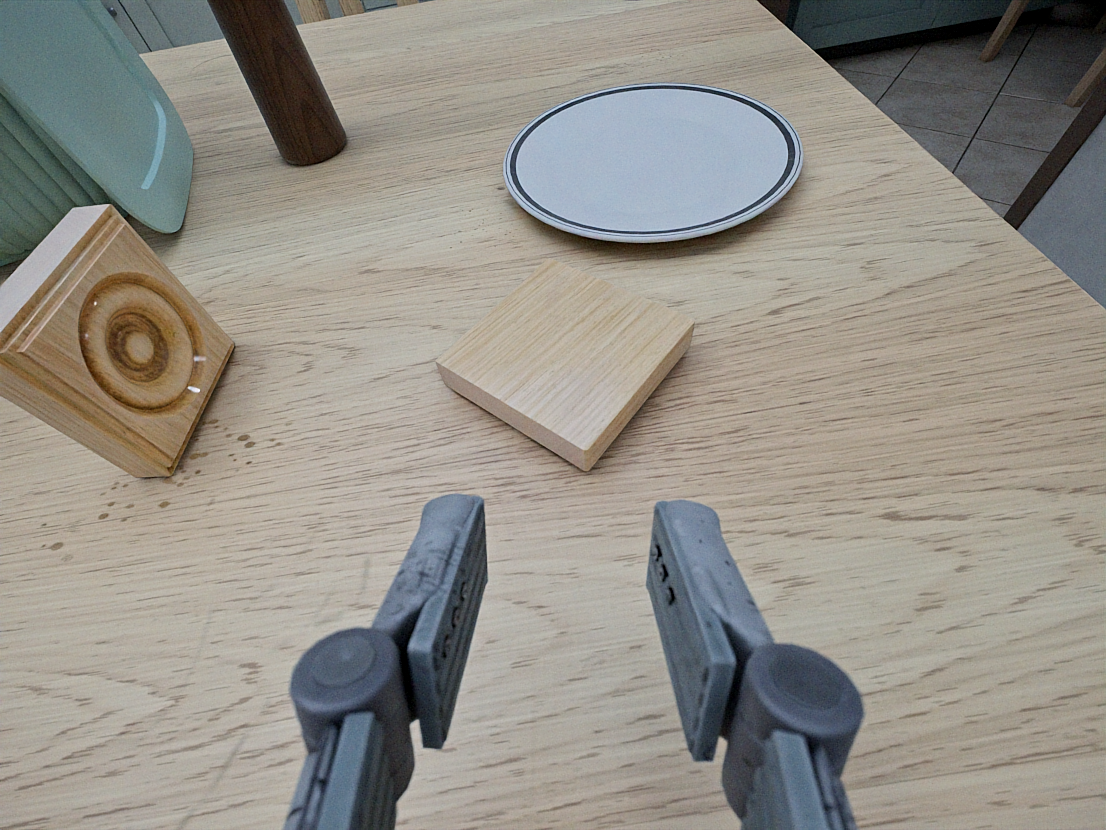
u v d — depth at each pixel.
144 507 0.235
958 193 0.299
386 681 0.069
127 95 0.373
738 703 0.074
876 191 0.308
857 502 0.200
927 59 1.909
